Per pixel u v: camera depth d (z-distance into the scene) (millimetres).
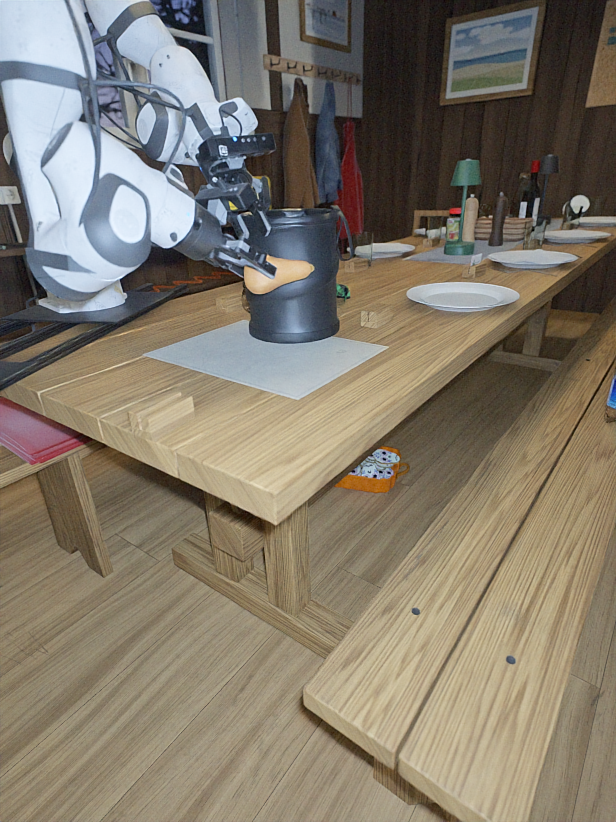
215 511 1191
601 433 1245
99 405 773
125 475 1996
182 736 1072
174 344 1035
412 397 796
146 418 650
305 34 3540
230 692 1155
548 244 2010
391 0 3881
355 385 810
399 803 950
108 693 1166
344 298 1300
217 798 968
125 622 1344
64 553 1598
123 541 1638
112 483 1948
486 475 1095
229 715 1107
